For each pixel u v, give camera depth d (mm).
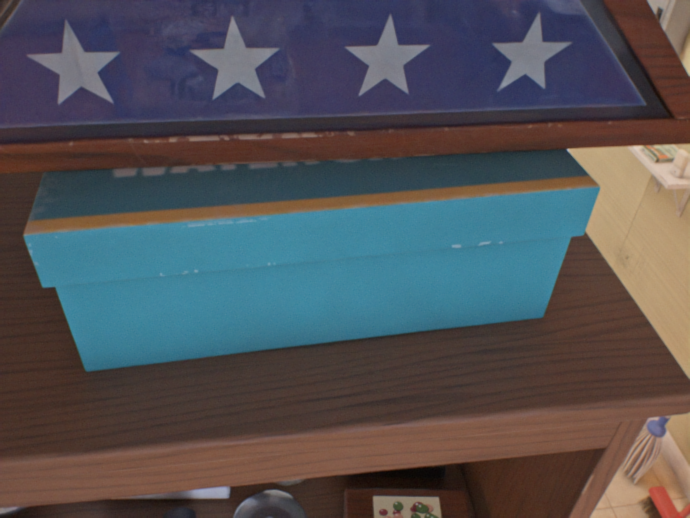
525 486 561
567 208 345
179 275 330
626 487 2314
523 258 370
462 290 379
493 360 381
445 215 332
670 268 2335
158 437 333
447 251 355
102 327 344
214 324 359
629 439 415
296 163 349
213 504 708
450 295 380
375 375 369
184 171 339
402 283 365
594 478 444
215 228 309
